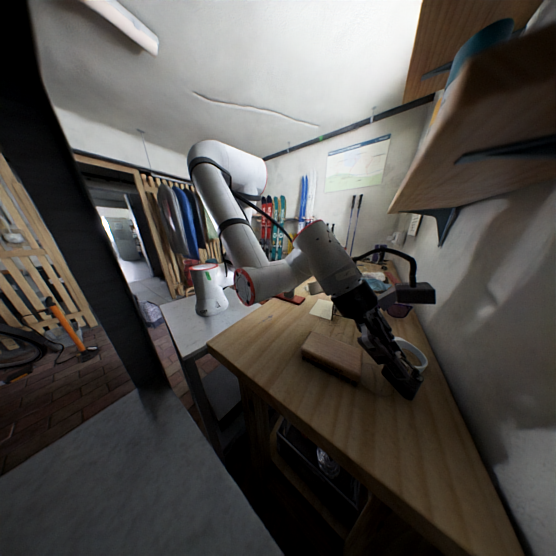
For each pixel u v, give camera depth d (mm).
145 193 1995
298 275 310
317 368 296
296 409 229
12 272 1321
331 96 1176
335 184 1749
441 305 359
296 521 495
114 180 2499
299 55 901
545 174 151
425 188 199
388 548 236
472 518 141
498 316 211
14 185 1240
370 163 1512
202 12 718
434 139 91
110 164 1650
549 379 143
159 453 159
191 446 164
